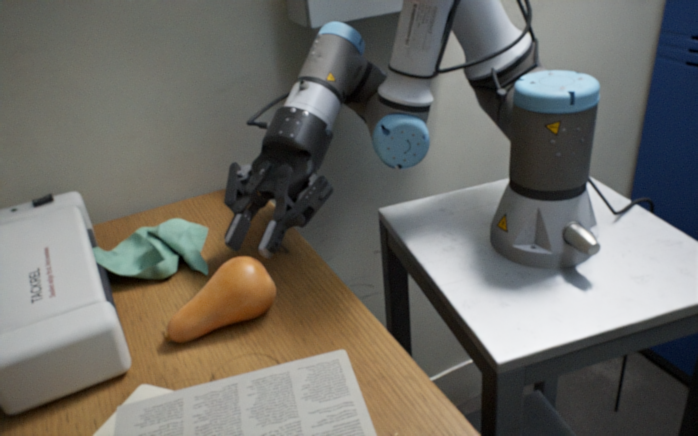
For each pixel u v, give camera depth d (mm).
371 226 1134
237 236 677
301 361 593
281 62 917
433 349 1368
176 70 850
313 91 709
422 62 641
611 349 634
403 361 583
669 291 661
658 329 644
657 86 1300
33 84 777
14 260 671
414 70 644
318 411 536
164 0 807
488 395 627
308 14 820
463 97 1111
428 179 1153
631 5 1216
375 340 612
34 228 732
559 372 624
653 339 649
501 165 1230
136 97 840
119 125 845
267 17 880
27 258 673
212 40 857
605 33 1214
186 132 893
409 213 851
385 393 550
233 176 709
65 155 829
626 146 1393
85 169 848
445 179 1173
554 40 1158
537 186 685
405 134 655
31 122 793
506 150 1219
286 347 613
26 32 751
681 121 1275
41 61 771
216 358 608
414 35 628
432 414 525
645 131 1360
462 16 711
